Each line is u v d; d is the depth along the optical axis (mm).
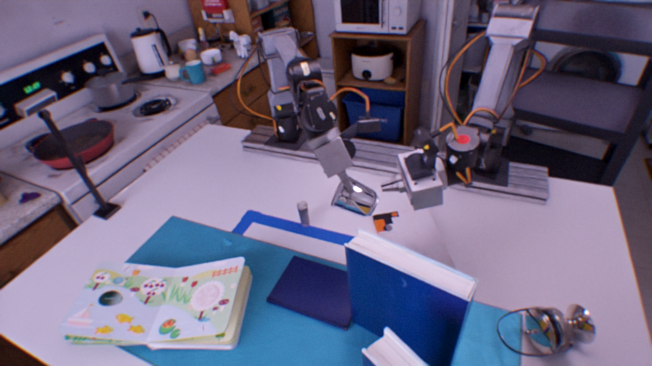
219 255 898
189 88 1705
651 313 1545
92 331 699
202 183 1145
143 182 1180
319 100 609
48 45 1550
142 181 1185
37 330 774
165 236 970
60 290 856
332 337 705
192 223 1001
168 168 1231
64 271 904
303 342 702
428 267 531
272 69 991
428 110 2840
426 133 632
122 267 821
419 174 664
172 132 1510
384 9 2106
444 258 810
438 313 535
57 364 708
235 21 2115
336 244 894
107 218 1044
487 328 689
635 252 1802
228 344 694
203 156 1270
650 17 1499
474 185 978
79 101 1644
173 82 1775
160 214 1045
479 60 2817
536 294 735
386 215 935
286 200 1042
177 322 713
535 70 2056
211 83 1715
